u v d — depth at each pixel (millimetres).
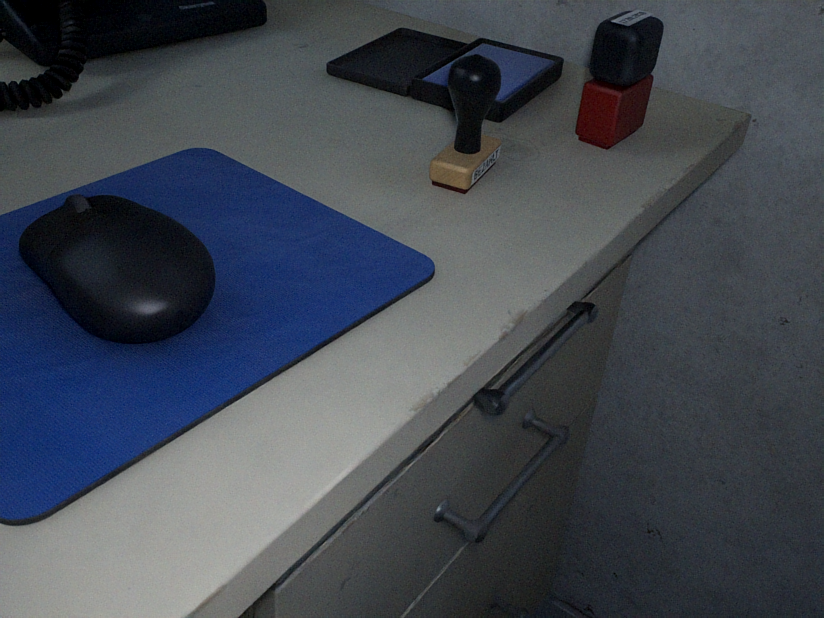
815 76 638
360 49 673
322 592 468
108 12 622
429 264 435
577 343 676
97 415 333
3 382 345
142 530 295
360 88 628
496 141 529
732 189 712
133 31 641
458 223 478
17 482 304
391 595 555
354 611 515
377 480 347
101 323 354
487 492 636
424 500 538
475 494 615
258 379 356
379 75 643
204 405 341
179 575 282
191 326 382
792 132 665
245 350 371
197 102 589
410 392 361
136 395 344
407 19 764
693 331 792
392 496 495
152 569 283
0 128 538
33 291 396
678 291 783
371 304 404
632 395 866
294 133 559
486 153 515
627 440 896
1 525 294
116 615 269
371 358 378
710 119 620
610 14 709
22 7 623
